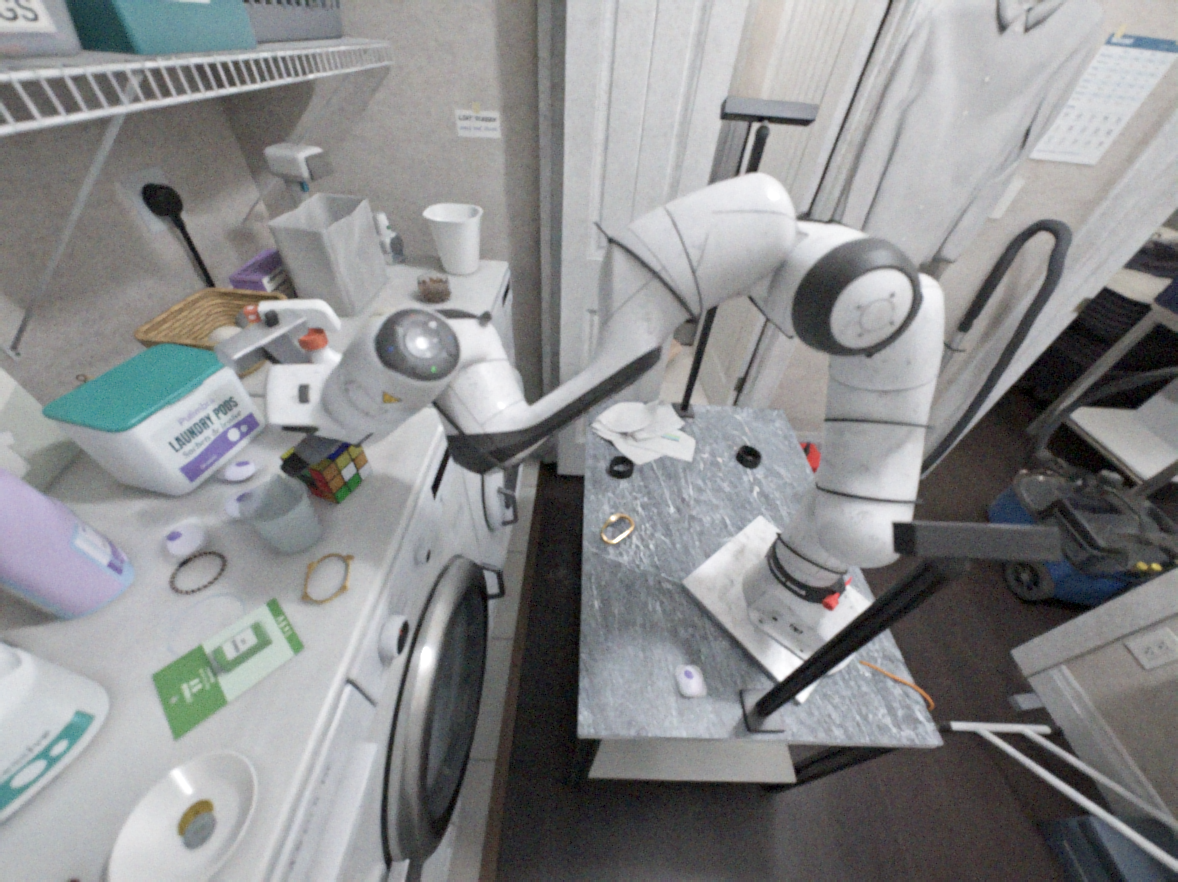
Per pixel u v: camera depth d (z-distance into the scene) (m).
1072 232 1.434
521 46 1.067
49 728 0.374
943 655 1.511
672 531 0.961
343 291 0.949
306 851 0.415
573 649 1.440
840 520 0.536
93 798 0.383
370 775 0.487
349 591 0.534
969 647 1.538
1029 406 2.655
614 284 0.404
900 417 0.487
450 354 0.383
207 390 0.613
